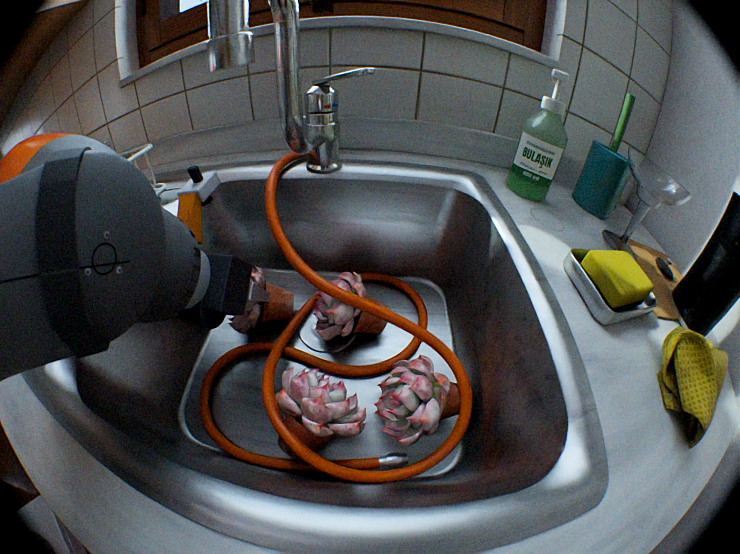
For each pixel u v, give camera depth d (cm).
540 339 16.8
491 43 25.9
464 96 34.6
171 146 39.3
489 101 34.4
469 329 30.9
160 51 28.5
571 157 37.7
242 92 34.9
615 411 11.4
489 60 28.9
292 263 28.7
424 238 38.2
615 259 18.5
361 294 29.9
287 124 18.5
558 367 14.4
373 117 37.6
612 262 18.0
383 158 38.8
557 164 27.4
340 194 33.9
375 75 33.5
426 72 32.4
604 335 16.3
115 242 7.7
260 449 24.0
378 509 9.1
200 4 22.3
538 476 9.9
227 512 8.0
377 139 40.1
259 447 24.2
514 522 7.7
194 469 9.3
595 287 18.8
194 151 40.8
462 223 33.9
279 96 16.7
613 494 7.0
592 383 13.4
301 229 38.2
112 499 5.8
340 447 25.2
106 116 31.4
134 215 8.7
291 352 32.1
